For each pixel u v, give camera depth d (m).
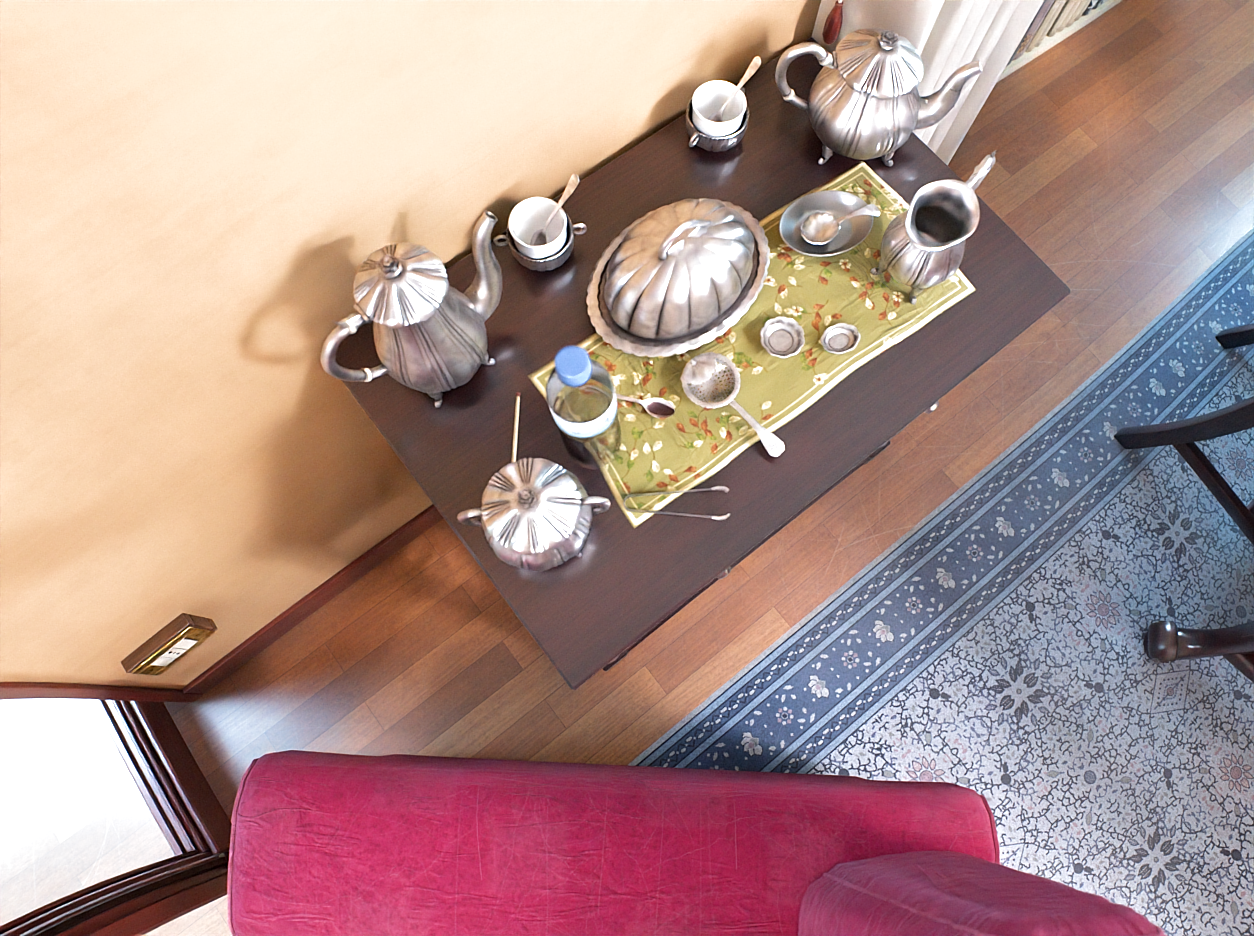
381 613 1.479
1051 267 1.710
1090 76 1.862
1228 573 1.537
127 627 1.048
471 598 1.491
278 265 0.713
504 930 0.808
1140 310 1.691
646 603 0.780
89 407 0.679
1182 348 1.665
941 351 0.860
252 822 0.827
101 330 0.621
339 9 0.536
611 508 0.804
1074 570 1.531
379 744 1.419
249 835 0.823
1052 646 1.491
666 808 0.855
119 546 0.886
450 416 0.826
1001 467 1.582
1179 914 1.365
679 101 0.928
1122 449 1.599
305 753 0.910
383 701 1.438
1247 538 1.557
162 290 0.637
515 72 0.713
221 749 1.406
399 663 1.457
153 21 0.455
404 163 0.716
